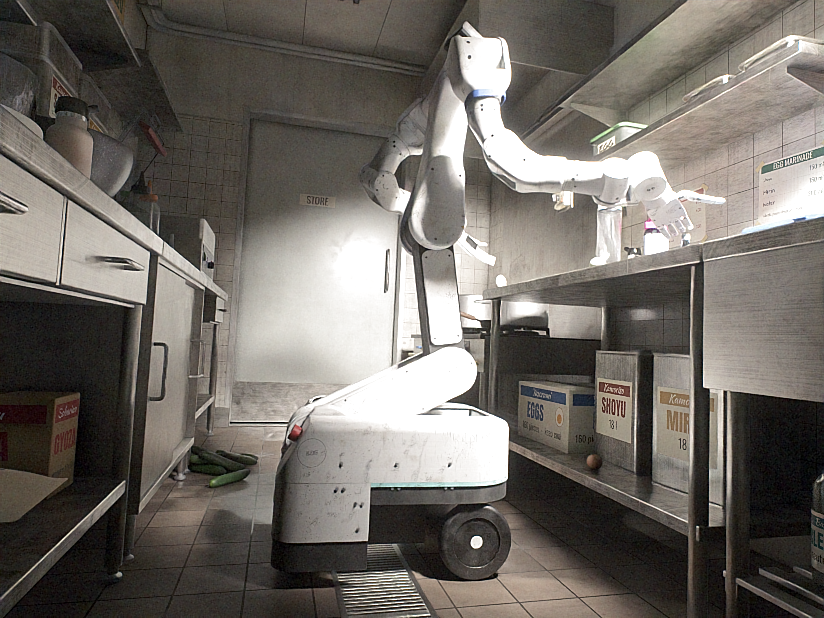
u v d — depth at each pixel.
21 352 1.262
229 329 3.364
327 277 3.666
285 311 3.585
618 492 1.343
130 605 1.130
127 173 1.156
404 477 1.281
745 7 1.613
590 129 2.622
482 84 1.351
